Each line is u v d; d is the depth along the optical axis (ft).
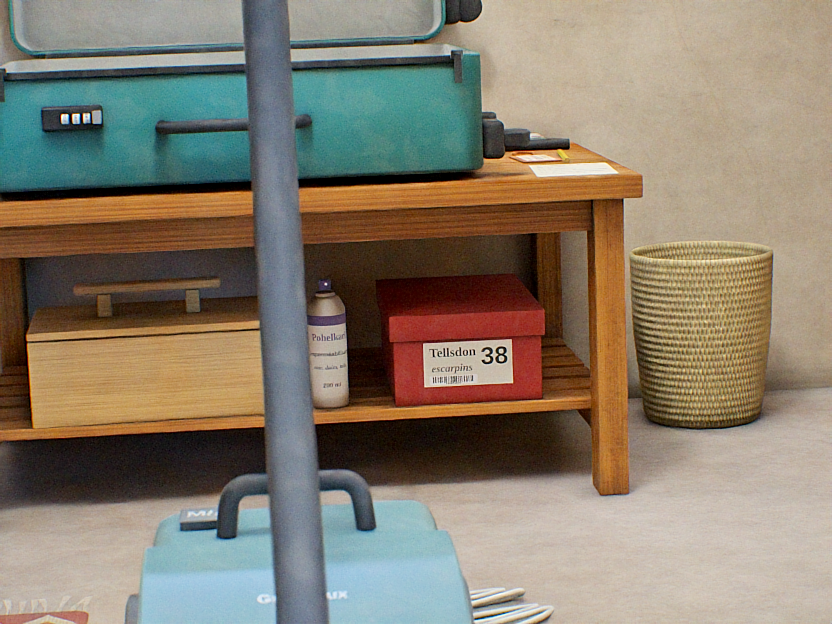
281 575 4.268
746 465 9.134
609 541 8.003
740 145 10.470
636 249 10.148
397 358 8.770
